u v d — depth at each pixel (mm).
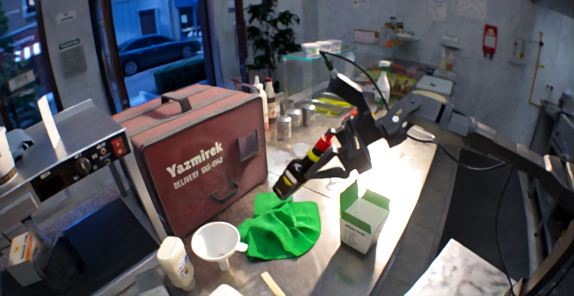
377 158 998
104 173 2256
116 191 878
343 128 450
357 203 659
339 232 687
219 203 727
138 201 827
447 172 2336
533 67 1846
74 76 1740
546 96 1841
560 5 1242
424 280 557
